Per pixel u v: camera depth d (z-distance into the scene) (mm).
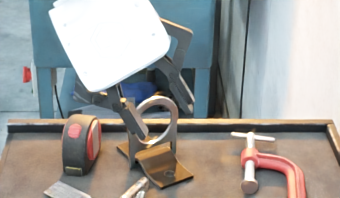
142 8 729
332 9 1265
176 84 765
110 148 1001
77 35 737
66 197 897
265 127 1046
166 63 755
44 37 1880
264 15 1979
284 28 1697
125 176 945
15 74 3242
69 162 933
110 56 740
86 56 742
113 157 982
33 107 2991
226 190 924
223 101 2895
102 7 728
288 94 1649
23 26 3702
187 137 1031
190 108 772
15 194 905
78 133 919
